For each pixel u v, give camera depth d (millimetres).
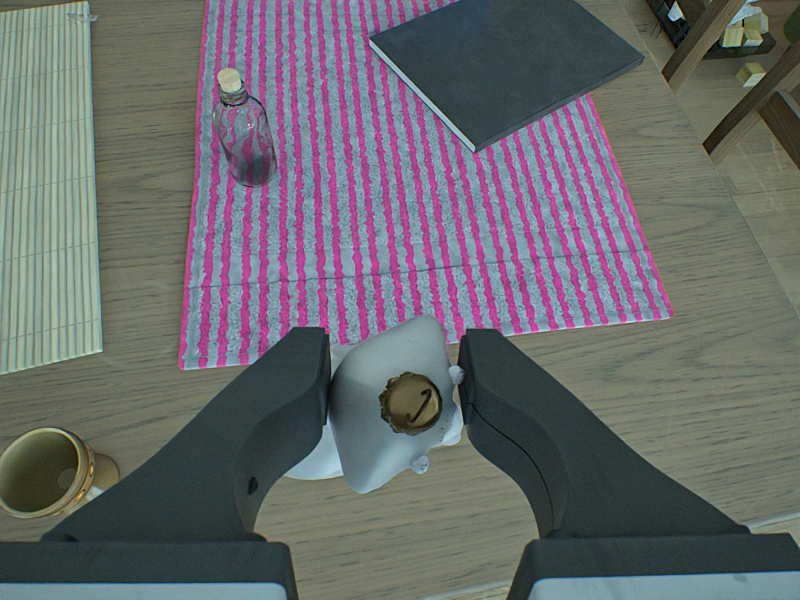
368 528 333
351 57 521
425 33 529
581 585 73
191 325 383
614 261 432
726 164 1509
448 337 392
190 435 104
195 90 493
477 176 463
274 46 522
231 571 72
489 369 124
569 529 82
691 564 75
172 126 472
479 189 456
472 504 343
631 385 388
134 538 85
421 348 132
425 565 325
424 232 432
